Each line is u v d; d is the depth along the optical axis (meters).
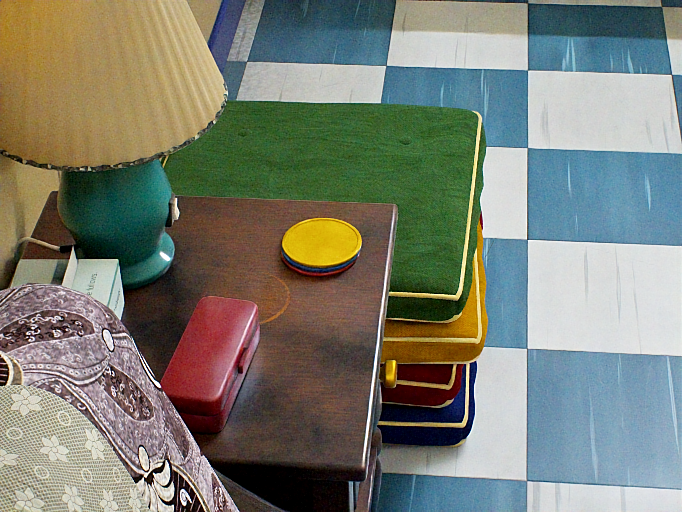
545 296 2.575
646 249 2.674
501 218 2.758
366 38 3.305
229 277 1.744
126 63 1.508
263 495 1.576
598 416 2.336
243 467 1.508
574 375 2.413
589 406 2.355
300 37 3.315
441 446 2.278
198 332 1.592
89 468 1.066
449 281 2.109
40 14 1.487
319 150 2.359
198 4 2.962
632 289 2.585
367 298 1.707
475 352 2.162
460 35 3.306
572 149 2.936
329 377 1.602
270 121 2.442
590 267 2.636
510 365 2.436
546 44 3.265
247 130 2.430
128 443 1.149
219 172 2.319
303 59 3.238
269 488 1.569
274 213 1.843
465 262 2.164
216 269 1.756
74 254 1.654
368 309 1.691
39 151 1.535
